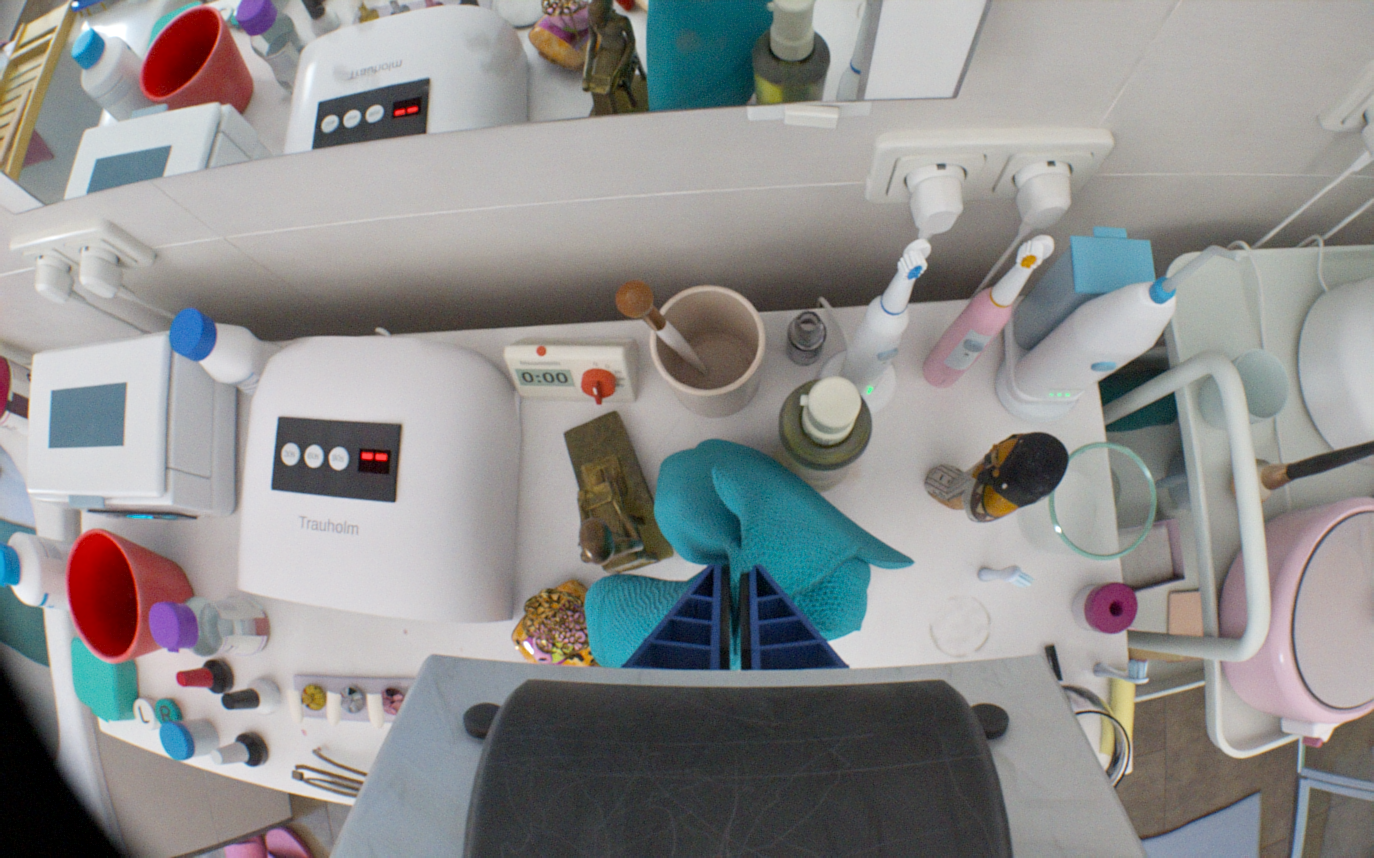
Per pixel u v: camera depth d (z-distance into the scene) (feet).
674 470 1.576
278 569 1.517
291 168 1.435
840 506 1.877
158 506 1.569
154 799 2.418
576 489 1.889
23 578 1.326
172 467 1.571
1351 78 1.304
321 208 1.613
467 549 1.614
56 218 1.436
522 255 1.960
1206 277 1.942
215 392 1.816
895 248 2.081
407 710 0.308
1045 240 1.196
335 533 1.545
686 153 1.548
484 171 1.544
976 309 1.499
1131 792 3.746
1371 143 1.367
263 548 1.536
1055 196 1.566
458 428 1.668
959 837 0.186
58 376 1.584
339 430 1.608
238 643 1.613
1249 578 1.408
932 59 1.125
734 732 0.224
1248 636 1.388
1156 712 3.896
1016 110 1.454
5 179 1.054
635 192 1.688
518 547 1.843
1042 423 1.935
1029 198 1.605
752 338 1.844
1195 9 1.144
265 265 1.869
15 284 1.749
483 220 1.754
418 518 1.575
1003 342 2.001
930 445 1.921
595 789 0.198
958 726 0.224
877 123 1.483
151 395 1.575
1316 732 1.360
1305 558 1.406
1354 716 1.287
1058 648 1.762
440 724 0.302
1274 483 1.585
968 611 1.796
